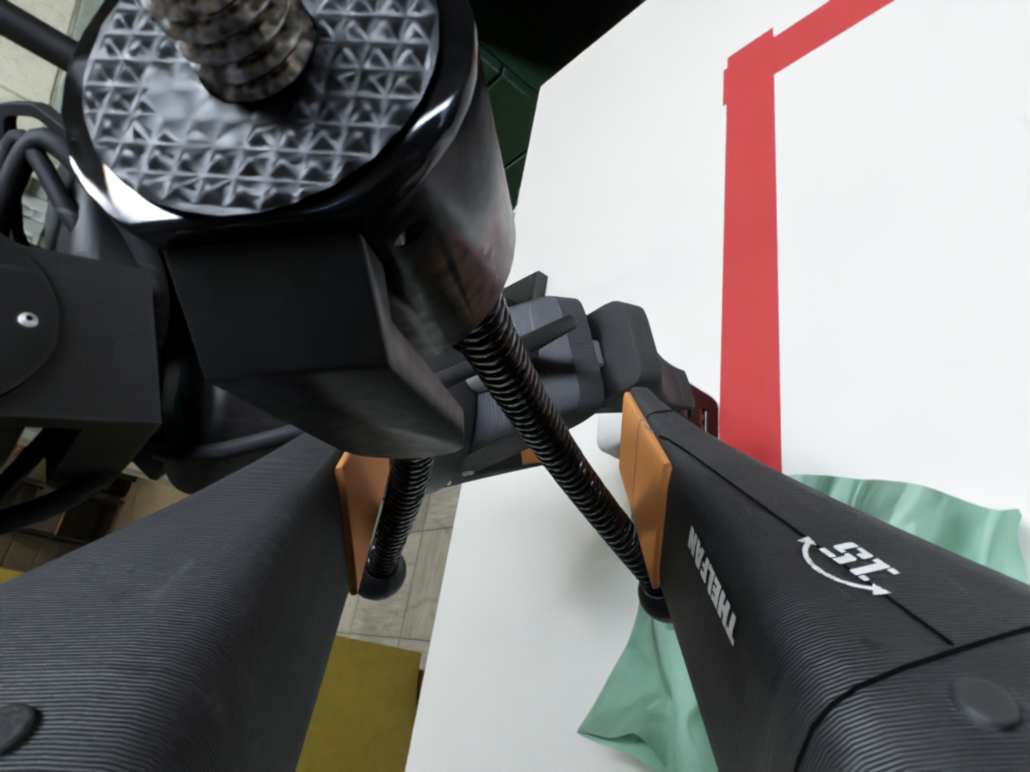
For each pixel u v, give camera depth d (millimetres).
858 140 363
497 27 861
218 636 57
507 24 877
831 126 381
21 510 165
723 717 70
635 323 224
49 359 146
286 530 74
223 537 70
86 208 176
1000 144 301
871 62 377
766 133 419
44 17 1573
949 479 264
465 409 222
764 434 336
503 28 869
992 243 287
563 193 585
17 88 1801
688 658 84
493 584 453
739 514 76
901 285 311
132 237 175
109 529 5964
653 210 478
